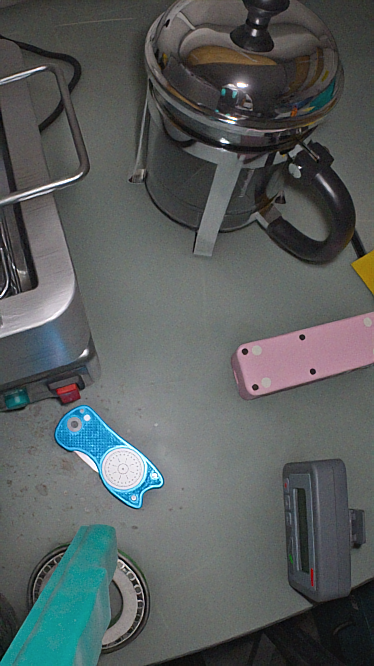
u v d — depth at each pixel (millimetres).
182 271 349
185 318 341
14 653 86
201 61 204
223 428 327
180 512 311
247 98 209
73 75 375
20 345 190
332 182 250
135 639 287
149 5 411
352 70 418
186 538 307
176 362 333
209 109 217
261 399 334
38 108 369
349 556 260
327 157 250
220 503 315
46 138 363
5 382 237
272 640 805
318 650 669
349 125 399
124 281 342
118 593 294
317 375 312
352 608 708
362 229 374
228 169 260
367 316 324
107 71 385
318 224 370
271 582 306
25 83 200
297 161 251
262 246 360
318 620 913
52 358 224
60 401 319
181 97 218
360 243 371
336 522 264
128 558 288
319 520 263
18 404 271
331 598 255
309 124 226
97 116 372
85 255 344
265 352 313
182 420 325
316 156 250
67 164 359
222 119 218
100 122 371
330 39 217
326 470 270
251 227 363
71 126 180
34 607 107
